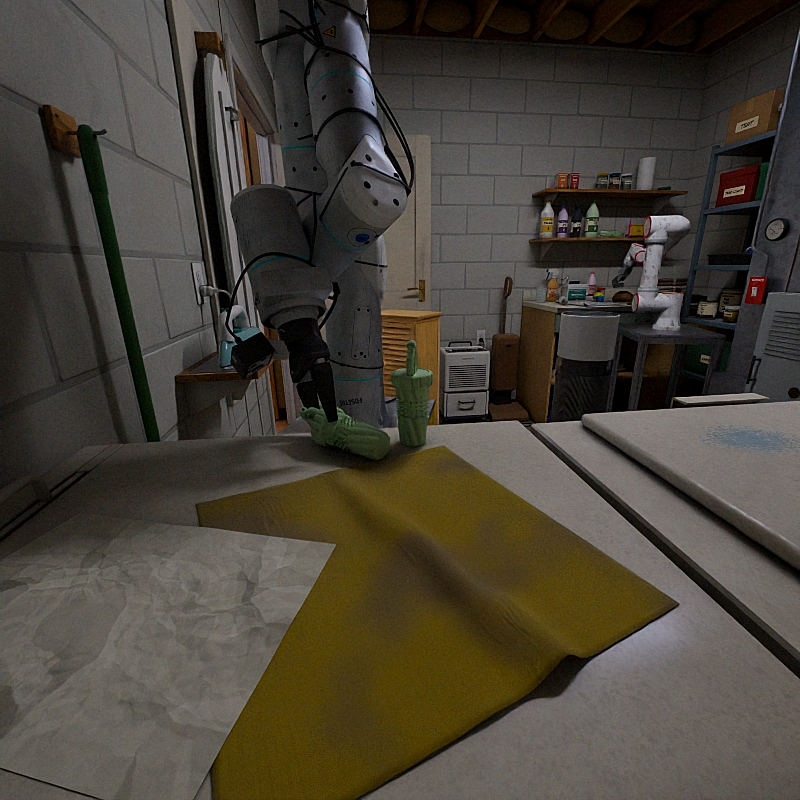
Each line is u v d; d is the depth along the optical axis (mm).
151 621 302
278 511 436
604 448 580
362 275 821
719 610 304
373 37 2619
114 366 762
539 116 2883
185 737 225
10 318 531
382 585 334
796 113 1795
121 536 401
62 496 475
